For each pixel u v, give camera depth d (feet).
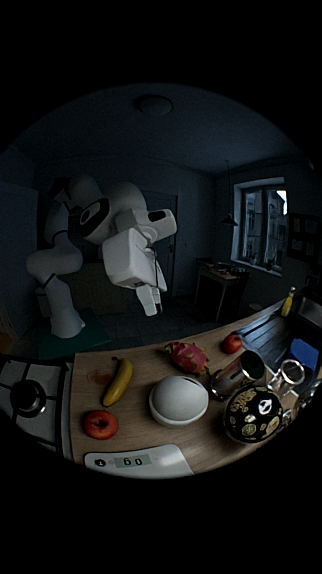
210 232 8.883
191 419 0.487
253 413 0.328
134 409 0.673
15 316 3.895
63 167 4.903
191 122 2.641
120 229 0.778
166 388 0.600
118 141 4.155
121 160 5.801
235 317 6.861
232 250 7.706
